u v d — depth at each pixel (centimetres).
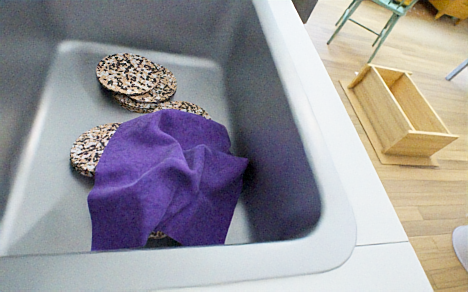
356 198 26.2
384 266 22.8
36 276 15.7
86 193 35.3
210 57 55.6
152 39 50.9
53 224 32.1
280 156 32.8
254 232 37.0
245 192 40.4
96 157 35.7
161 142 38.1
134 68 46.4
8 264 15.7
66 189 34.8
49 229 31.7
